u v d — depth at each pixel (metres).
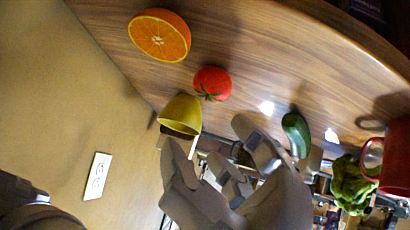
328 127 0.280
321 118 0.261
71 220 0.082
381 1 0.244
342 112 0.217
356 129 0.243
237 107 0.342
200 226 0.096
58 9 0.127
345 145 0.323
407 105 0.134
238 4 0.117
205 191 0.105
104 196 0.409
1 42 0.082
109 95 0.314
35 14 0.103
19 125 0.141
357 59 0.122
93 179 0.337
